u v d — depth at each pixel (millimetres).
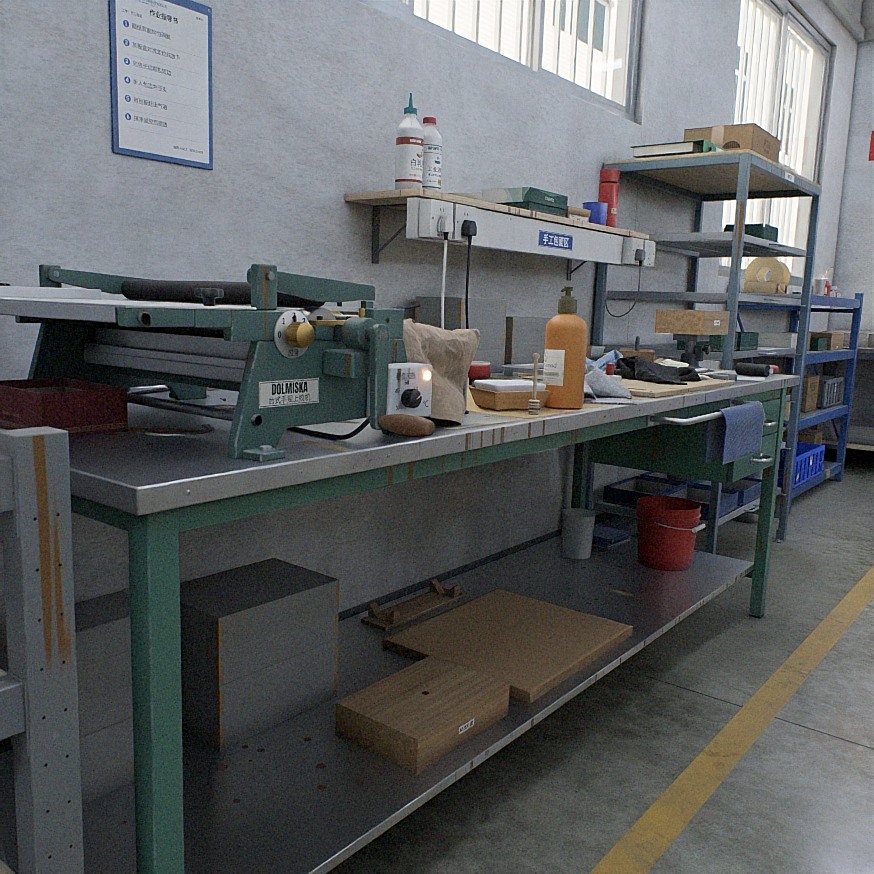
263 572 1746
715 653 2494
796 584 3160
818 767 1883
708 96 3837
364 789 1429
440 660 1795
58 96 1513
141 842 955
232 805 1371
